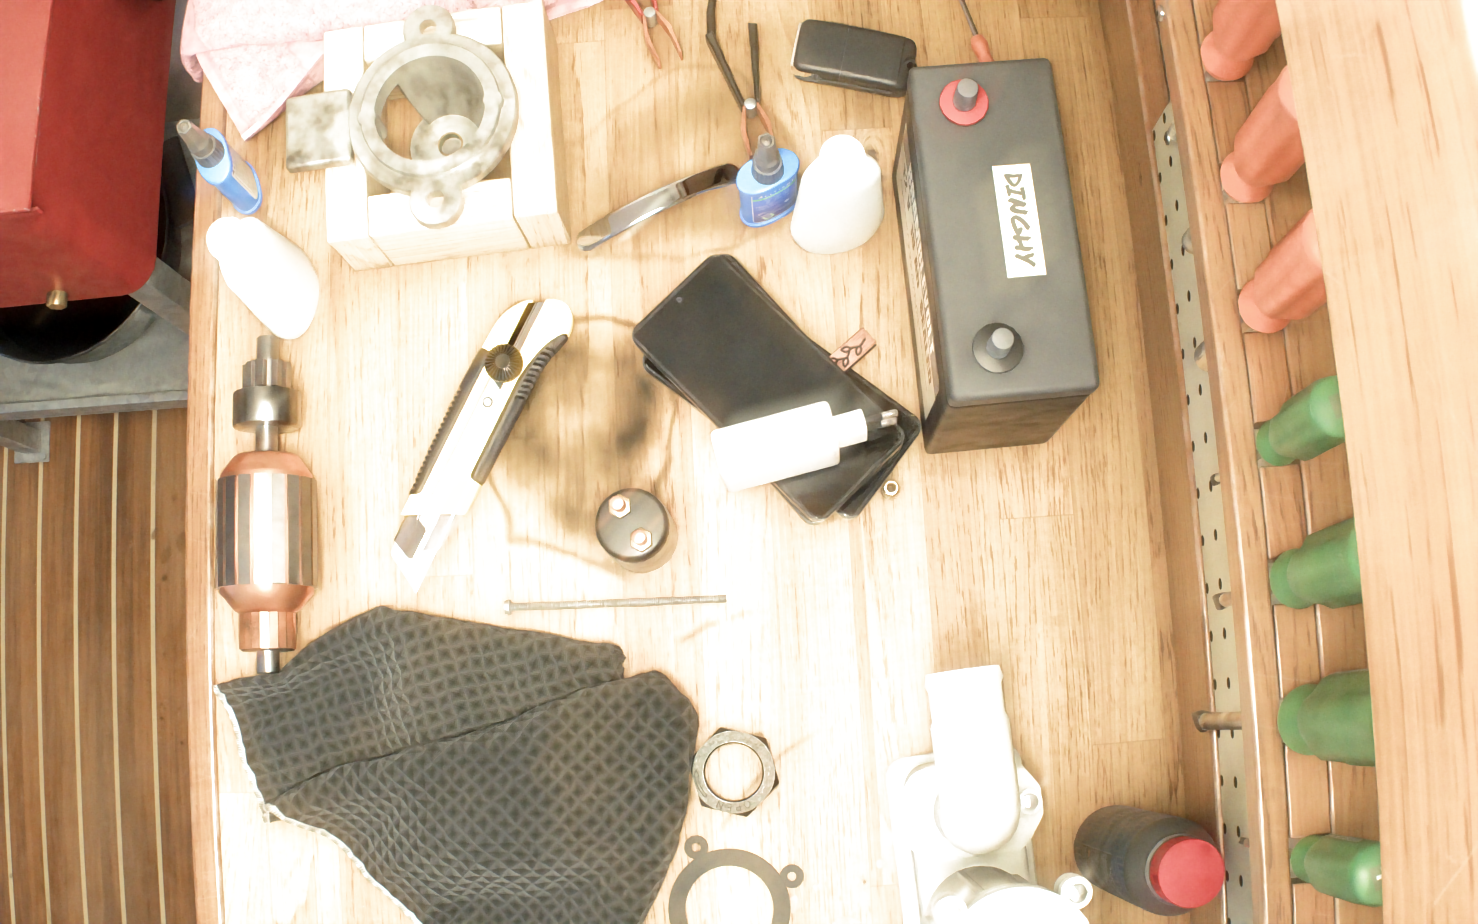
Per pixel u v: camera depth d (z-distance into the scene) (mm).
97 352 1589
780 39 949
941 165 763
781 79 943
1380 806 155
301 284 889
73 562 1813
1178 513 842
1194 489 815
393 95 942
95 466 1836
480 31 890
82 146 1041
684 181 908
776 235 923
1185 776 844
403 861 837
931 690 746
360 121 865
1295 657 531
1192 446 787
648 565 855
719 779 862
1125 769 855
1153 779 853
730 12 953
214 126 952
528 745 828
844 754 862
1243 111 573
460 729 852
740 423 808
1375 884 446
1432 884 140
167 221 1575
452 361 915
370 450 906
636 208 905
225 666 883
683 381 877
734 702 870
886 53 920
